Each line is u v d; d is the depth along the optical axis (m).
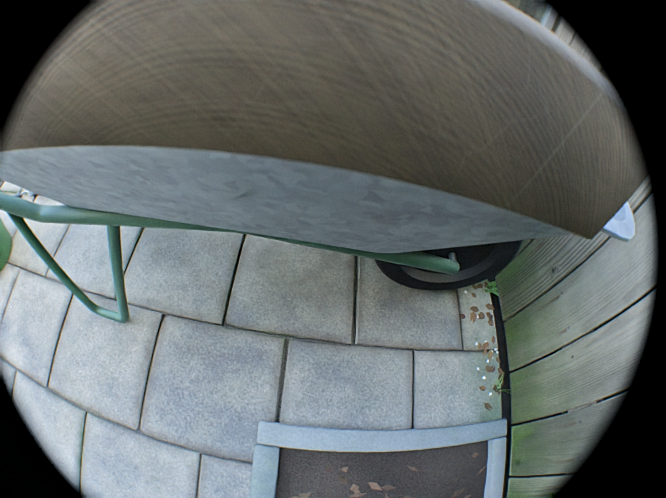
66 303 0.593
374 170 0.095
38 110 0.069
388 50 0.061
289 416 0.571
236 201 0.237
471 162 0.086
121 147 0.145
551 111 0.063
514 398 0.590
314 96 0.075
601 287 0.396
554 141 0.071
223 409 0.555
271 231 0.337
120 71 0.064
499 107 0.067
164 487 0.424
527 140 0.074
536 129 0.070
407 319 0.735
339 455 0.515
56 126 0.078
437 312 0.757
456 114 0.073
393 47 0.060
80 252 0.681
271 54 0.064
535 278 0.624
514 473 0.466
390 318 0.730
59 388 0.472
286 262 0.773
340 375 0.637
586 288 0.441
